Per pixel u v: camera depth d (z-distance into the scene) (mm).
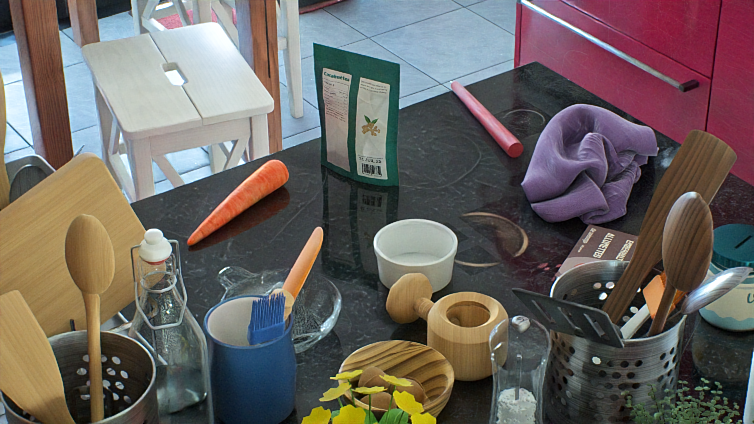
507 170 1837
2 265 1358
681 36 3100
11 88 3958
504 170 1837
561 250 1692
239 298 1449
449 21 4264
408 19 4279
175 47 3146
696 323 1576
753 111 2997
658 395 1389
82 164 1360
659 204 1414
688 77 3122
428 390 1471
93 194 1382
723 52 3014
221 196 1794
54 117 3048
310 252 1399
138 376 1287
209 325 1418
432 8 4337
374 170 1798
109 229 1410
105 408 1452
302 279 1397
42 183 1355
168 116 2901
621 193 1744
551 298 1194
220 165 3385
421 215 1755
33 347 1179
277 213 1762
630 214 1752
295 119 3803
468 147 1884
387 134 1771
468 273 1656
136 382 1293
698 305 1319
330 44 4152
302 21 4275
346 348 1547
